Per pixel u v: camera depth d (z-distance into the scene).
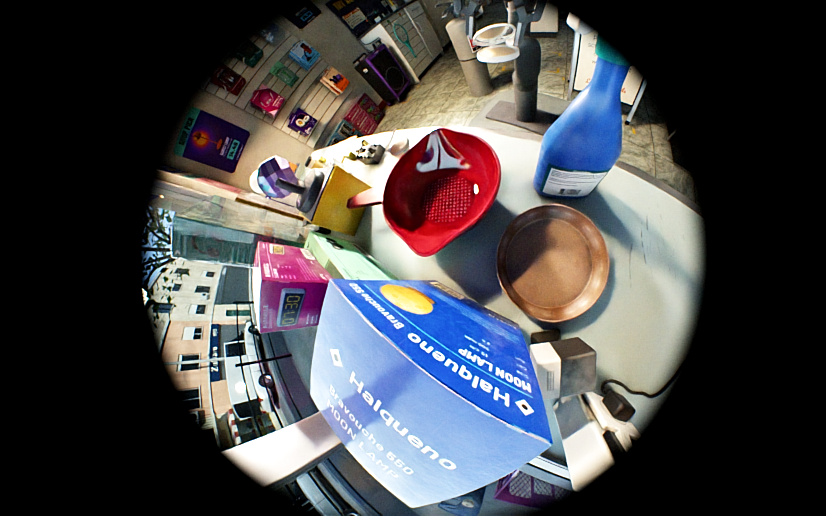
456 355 0.083
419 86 1.305
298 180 0.328
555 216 0.194
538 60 0.201
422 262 0.310
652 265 0.104
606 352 0.128
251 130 0.689
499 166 0.181
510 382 0.068
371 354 0.078
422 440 0.054
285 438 0.082
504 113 0.489
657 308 0.089
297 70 0.650
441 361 0.073
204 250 0.150
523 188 0.231
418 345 0.080
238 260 0.221
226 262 0.197
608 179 0.152
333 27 0.532
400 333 0.084
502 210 0.247
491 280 0.242
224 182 0.696
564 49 0.480
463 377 0.065
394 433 0.062
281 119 0.837
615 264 0.143
